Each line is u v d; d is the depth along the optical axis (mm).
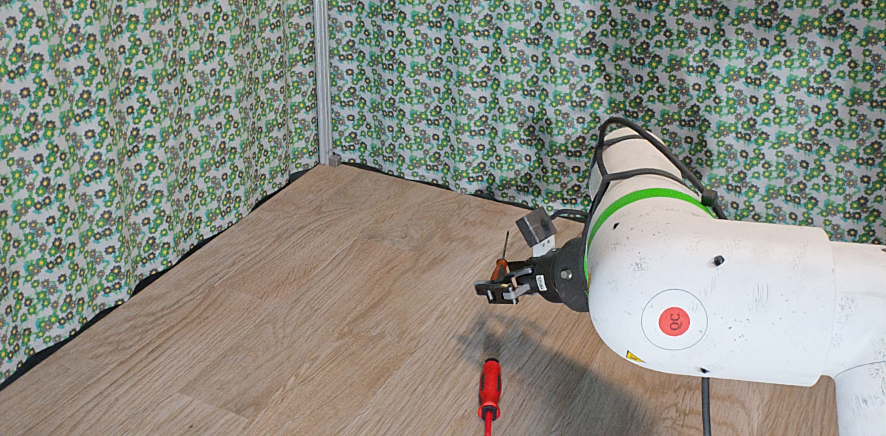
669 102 1657
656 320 747
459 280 1637
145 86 1508
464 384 1401
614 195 914
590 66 1695
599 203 995
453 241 1747
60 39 1340
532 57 1739
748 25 1548
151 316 1530
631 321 754
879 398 722
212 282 1617
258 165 1836
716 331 744
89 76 1395
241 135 1744
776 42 1531
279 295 1588
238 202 1784
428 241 1746
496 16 1734
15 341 1397
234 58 1678
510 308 1569
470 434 1310
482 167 1882
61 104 1363
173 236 1645
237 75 1695
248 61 1724
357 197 1884
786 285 738
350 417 1335
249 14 1698
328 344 1477
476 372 1425
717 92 1609
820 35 1513
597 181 1110
